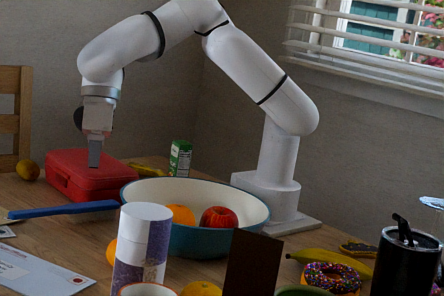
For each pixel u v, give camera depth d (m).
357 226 2.127
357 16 1.972
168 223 0.970
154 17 1.283
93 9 2.075
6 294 1.005
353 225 2.136
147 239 0.956
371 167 2.076
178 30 1.321
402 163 2.006
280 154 1.430
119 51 1.266
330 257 1.264
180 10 1.313
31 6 1.917
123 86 2.250
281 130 1.431
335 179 2.167
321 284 1.123
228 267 0.950
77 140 2.173
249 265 0.937
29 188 1.463
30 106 1.855
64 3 1.994
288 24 2.110
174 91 2.432
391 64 1.900
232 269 0.948
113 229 1.313
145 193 1.369
